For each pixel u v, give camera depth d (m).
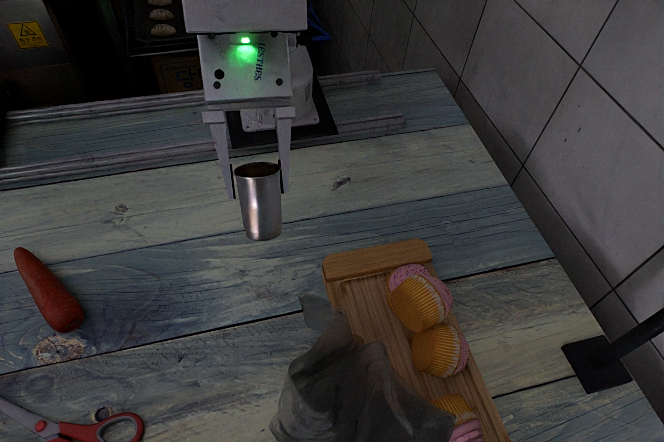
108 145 0.750
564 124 0.679
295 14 0.340
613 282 0.647
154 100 0.793
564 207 0.712
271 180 0.399
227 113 0.773
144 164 0.729
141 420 0.495
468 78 0.902
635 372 0.639
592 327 0.598
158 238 0.646
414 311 0.491
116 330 0.562
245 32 0.364
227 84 0.385
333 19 1.687
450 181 0.742
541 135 0.731
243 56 0.386
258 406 0.518
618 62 0.571
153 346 0.553
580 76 0.633
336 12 1.636
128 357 0.543
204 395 0.522
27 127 0.766
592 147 0.637
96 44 1.703
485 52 0.832
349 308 0.584
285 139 0.418
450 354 0.497
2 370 0.527
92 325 0.565
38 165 0.692
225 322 0.576
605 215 0.637
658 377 0.604
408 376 0.536
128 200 0.684
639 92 0.552
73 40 1.394
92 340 0.553
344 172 0.742
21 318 0.565
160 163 0.732
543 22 0.681
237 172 0.416
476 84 0.879
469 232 0.682
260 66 0.390
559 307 0.614
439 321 0.504
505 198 0.726
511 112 0.793
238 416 0.510
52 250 0.626
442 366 0.497
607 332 0.676
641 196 0.576
